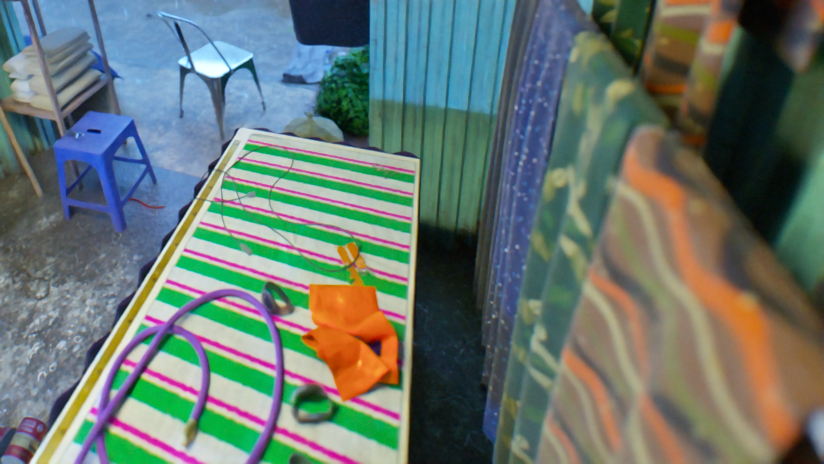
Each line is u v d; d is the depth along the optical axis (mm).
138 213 2242
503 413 830
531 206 757
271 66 3532
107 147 2065
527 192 764
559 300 564
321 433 747
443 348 1546
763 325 262
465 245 1833
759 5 492
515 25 927
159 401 812
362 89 2650
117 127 2200
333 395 796
